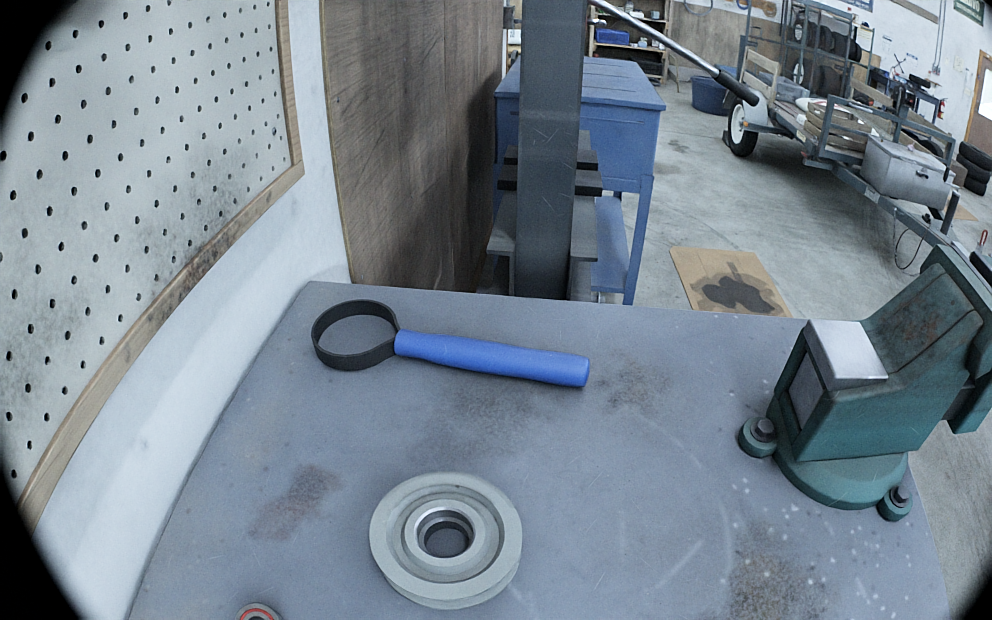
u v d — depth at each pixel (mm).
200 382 403
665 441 424
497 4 1864
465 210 1682
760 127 3279
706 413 449
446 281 1474
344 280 760
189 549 298
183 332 377
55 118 190
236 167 404
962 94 5164
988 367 264
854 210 3074
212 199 374
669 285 2204
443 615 291
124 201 261
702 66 879
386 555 303
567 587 313
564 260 771
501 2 1962
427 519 339
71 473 218
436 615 291
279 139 475
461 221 1630
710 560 324
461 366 480
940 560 972
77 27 168
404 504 343
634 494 379
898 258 2543
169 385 354
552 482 390
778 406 428
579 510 368
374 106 773
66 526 198
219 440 396
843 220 2909
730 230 2660
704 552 331
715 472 393
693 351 520
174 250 329
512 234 790
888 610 251
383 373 484
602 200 2384
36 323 182
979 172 3920
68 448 198
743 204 2959
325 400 450
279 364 485
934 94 5350
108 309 254
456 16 1225
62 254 204
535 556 334
